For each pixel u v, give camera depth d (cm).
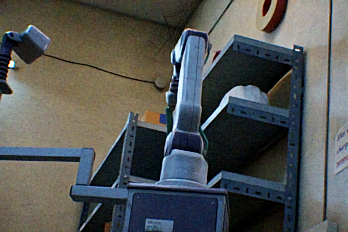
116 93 468.7
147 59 484.5
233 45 274.2
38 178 433.2
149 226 150.4
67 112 454.1
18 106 446.3
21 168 432.5
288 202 256.1
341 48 253.3
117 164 402.3
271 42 323.0
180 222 150.2
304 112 271.2
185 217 150.6
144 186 154.2
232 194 272.6
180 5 475.5
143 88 475.7
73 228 428.2
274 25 319.8
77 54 470.9
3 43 182.3
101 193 159.0
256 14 336.4
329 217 233.5
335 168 236.4
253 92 279.0
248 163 316.0
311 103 267.0
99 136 454.3
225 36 395.1
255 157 309.5
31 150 167.7
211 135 297.0
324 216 236.0
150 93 475.8
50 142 443.7
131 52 483.0
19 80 452.7
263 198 254.2
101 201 160.9
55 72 461.8
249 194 253.2
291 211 255.1
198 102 174.2
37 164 436.2
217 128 290.6
